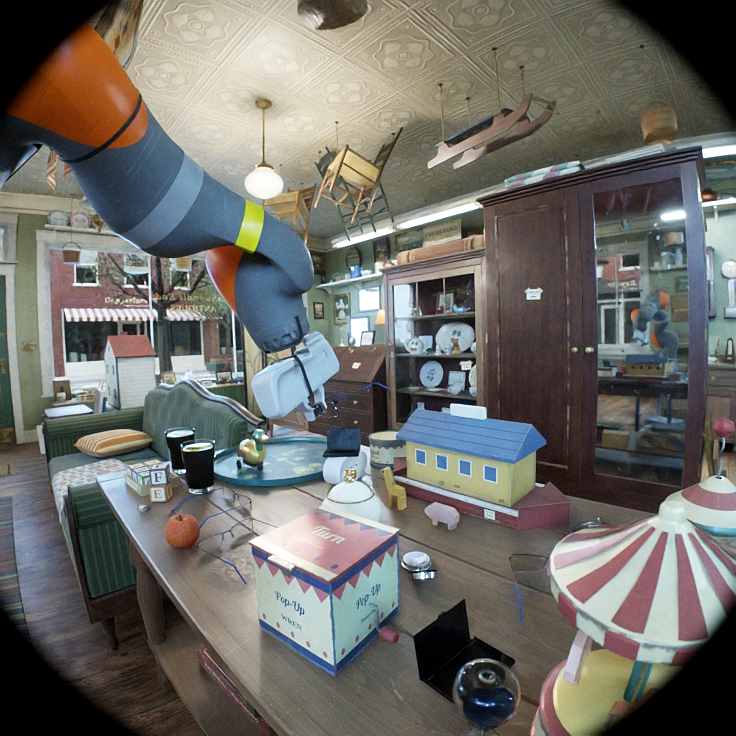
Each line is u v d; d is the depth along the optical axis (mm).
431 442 862
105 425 2546
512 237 2154
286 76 2625
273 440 1422
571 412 1985
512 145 3774
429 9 2018
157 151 393
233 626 486
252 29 2122
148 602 1063
